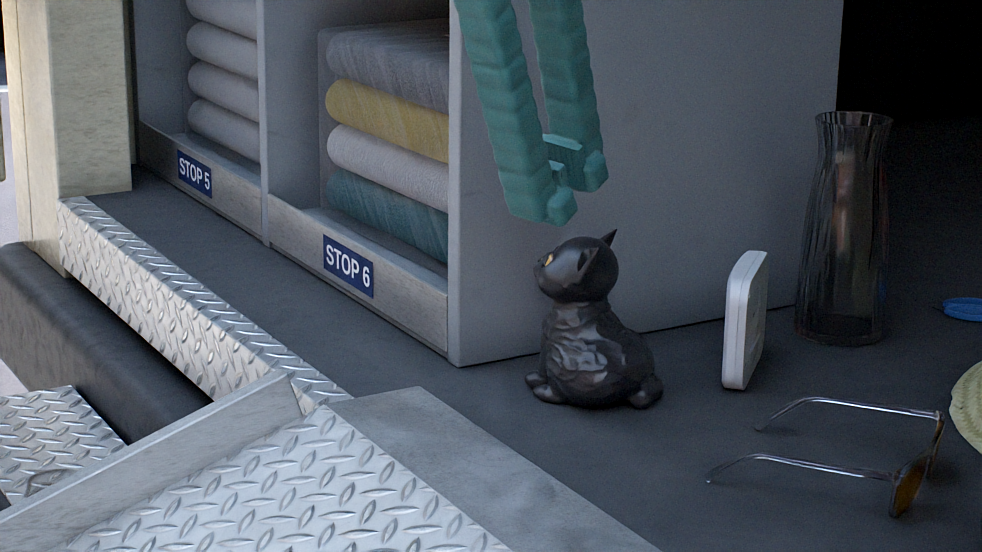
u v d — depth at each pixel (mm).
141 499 1295
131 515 1279
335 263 1637
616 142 1466
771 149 1555
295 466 1279
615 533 1135
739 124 1528
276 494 1250
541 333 1480
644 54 1455
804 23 1535
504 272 1443
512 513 1163
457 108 1382
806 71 1551
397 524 1173
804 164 1580
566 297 1352
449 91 1390
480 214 1415
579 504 1178
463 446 1273
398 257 1626
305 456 1288
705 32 1482
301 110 1761
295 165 1775
